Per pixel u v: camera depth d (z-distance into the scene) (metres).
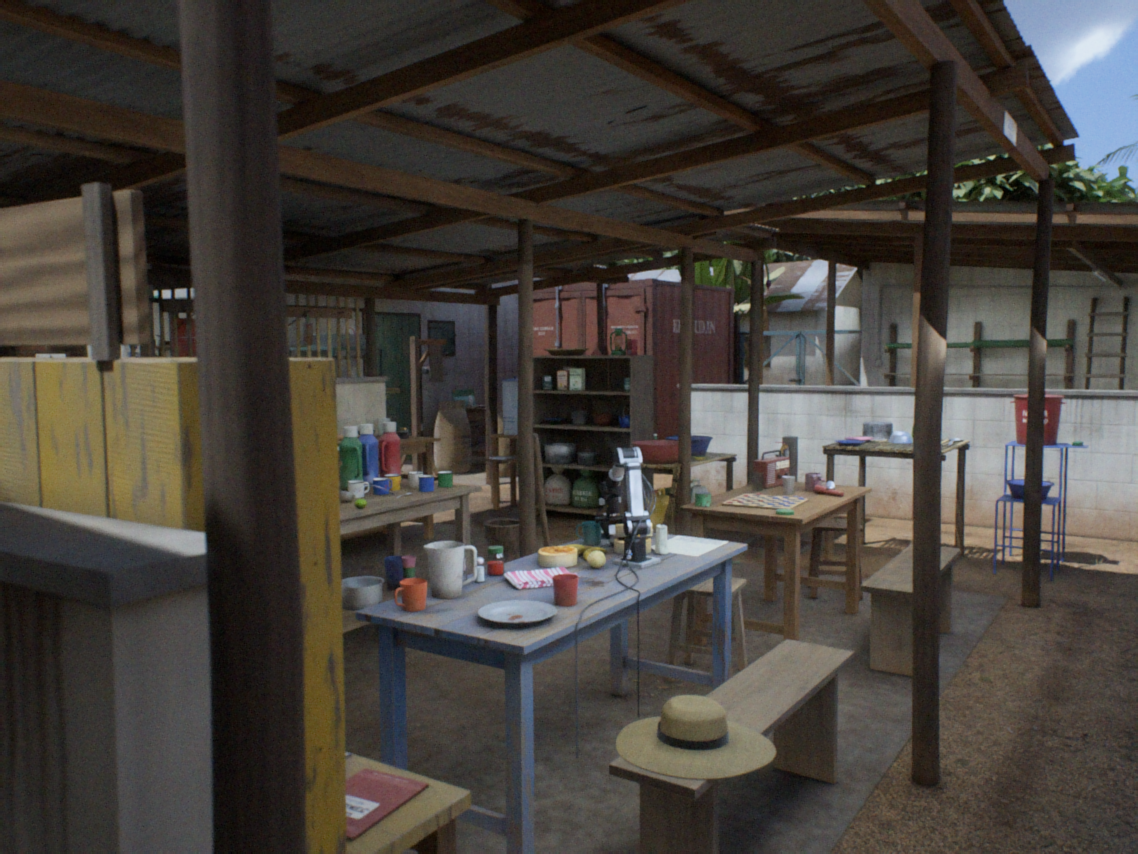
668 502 6.768
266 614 0.950
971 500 8.151
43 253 1.346
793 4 3.175
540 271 8.523
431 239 6.772
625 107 4.132
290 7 2.833
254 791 0.960
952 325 14.188
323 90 3.552
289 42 3.079
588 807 3.201
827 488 5.199
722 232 7.592
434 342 11.532
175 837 1.070
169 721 1.056
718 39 3.414
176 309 6.414
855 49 3.668
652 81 3.605
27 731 1.104
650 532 3.562
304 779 1.023
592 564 3.481
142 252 1.241
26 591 1.084
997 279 13.810
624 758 2.559
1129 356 12.998
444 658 4.737
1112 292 13.050
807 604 5.691
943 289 3.230
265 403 0.935
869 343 14.873
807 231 8.803
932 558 3.299
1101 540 7.569
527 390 5.214
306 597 1.367
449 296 8.755
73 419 1.316
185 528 1.198
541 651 2.790
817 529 5.790
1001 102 4.621
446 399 15.697
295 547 0.987
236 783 0.962
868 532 7.906
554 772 3.463
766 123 4.497
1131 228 7.420
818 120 4.310
